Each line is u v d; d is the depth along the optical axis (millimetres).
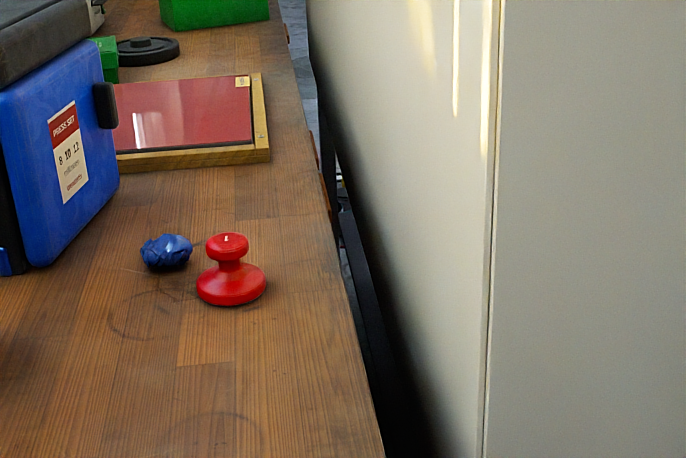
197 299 762
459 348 676
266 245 851
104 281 799
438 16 653
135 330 720
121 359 681
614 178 554
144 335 712
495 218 559
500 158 540
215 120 1135
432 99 703
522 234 565
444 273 713
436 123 695
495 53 517
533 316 593
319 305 743
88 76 883
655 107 536
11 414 623
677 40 518
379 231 1130
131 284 792
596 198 559
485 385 623
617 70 523
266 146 1049
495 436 636
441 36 648
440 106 674
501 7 504
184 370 664
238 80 1298
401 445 1653
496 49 516
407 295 929
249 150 1045
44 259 808
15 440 596
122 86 1302
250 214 919
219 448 580
